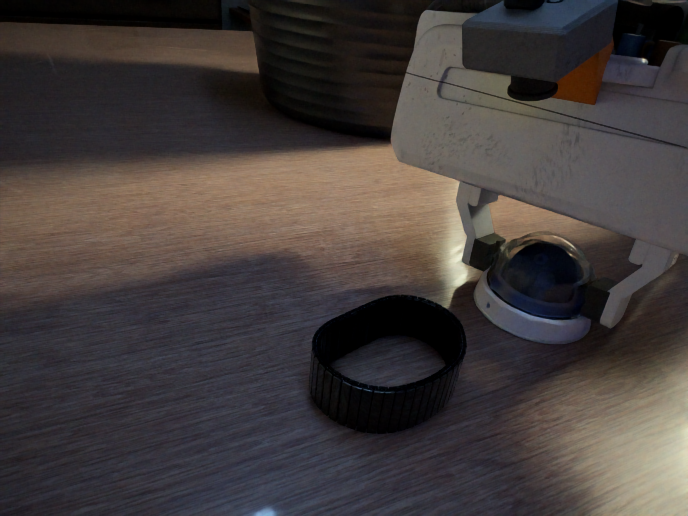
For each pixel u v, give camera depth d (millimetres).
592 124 207
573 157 213
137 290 245
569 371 225
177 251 279
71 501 153
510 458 182
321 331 198
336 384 178
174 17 1746
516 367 224
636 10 1787
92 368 200
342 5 407
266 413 189
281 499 160
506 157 235
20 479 157
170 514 153
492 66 163
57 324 219
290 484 165
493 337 240
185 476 164
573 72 187
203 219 313
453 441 186
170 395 192
